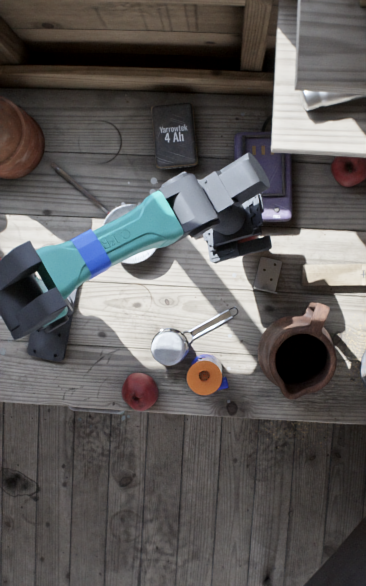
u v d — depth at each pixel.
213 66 1.231
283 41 0.765
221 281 1.204
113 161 1.204
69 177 1.201
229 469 2.108
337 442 2.084
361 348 1.196
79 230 1.214
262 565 2.119
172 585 2.140
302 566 2.111
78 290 1.220
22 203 1.217
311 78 0.503
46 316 0.770
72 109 1.202
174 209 0.851
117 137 1.201
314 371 1.159
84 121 1.202
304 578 2.113
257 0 0.813
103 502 2.137
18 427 2.140
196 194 0.852
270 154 1.145
